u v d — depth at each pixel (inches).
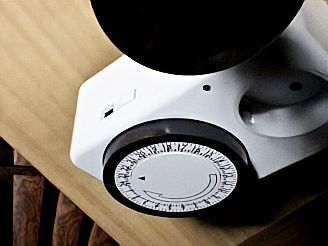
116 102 10.12
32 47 10.90
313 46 8.47
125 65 10.59
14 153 30.43
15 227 29.48
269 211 15.17
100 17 4.23
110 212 13.76
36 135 12.03
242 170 10.16
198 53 4.46
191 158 9.93
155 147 9.72
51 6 10.55
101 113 10.37
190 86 9.07
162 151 9.80
